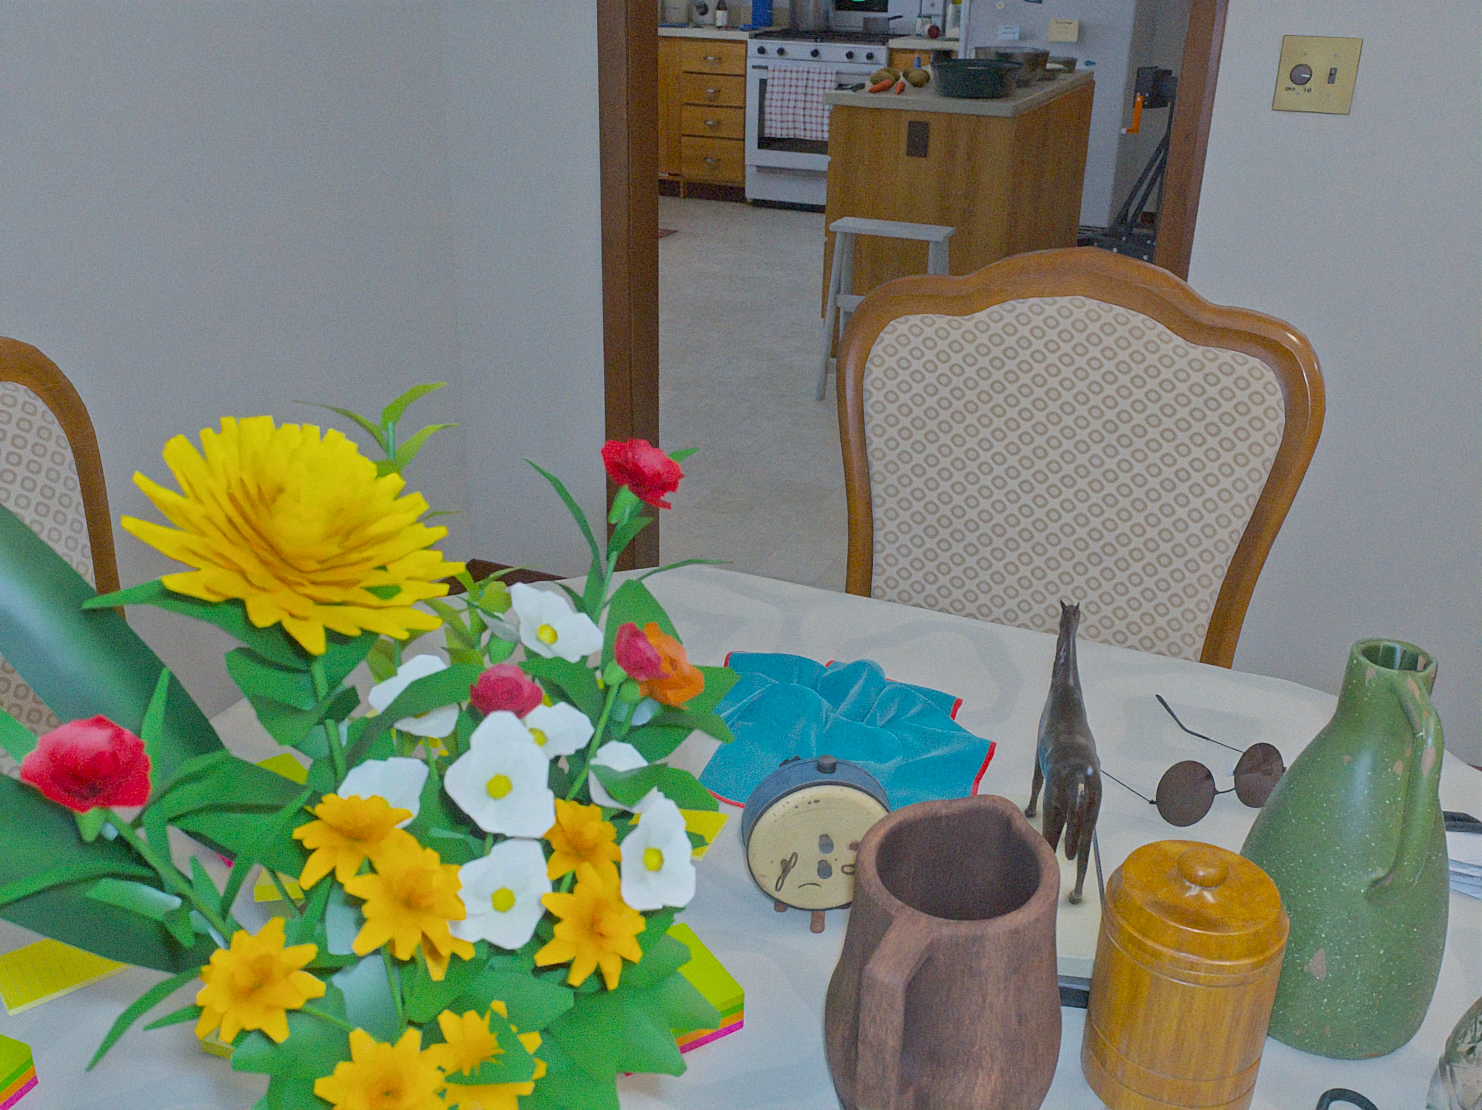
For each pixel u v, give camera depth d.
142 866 0.492
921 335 1.545
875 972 0.673
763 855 0.914
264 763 1.079
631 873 0.495
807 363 4.966
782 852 0.914
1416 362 2.301
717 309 5.647
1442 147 2.175
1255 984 0.758
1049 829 0.887
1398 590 2.445
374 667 0.615
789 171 7.512
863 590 1.626
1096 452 1.484
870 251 4.840
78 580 0.533
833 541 3.518
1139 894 0.779
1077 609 0.998
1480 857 1.010
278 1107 0.474
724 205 7.788
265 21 2.332
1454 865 1.007
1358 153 2.223
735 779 1.120
